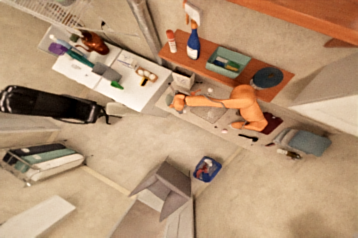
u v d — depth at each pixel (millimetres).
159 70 912
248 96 301
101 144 2060
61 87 1680
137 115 1825
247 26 386
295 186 763
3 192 1223
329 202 586
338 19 175
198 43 428
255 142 887
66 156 1778
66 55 942
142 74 888
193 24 351
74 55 791
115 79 910
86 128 2093
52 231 1114
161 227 1944
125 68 947
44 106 1256
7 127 1565
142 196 1978
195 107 940
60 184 1577
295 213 665
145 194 1970
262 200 879
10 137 1601
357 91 238
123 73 950
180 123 1878
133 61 872
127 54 944
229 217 1015
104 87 973
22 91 1062
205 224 1196
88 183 1788
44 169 1422
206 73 522
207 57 520
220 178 1583
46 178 1567
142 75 904
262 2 191
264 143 880
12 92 1010
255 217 833
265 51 443
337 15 175
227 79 511
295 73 476
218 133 921
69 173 1802
